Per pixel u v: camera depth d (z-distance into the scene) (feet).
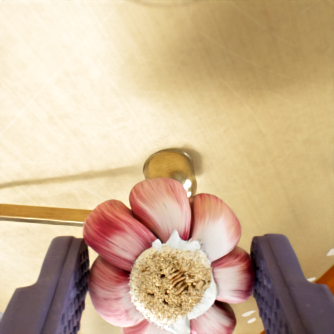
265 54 0.663
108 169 0.799
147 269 0.378
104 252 0.379
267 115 0.750
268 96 0.721
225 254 0.397
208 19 0.613
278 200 0.919
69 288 0.368
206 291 0.387
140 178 0.825
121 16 0.596
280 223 0.978
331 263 1.128
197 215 0.402
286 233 1.009
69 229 0.910
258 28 0.631
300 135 0.792
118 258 0.377
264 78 0.695
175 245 0.383
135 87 0.680
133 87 0.679
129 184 0.833
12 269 0.989
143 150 0.775
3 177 0.784
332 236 1.039
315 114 0.760
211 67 0.669
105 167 0.795
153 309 0.377
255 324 1.337
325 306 0.337
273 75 0.692
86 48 0.624
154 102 0.704
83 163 0.781
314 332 0.312
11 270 0.991
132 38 0.621
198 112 0.728
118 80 0.667
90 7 0.582
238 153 0.807
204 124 0.748
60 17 0.587
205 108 0.724
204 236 0.386
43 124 0.710
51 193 0.827
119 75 0.661
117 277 0.381
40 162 0.768
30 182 0.800
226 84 0.695
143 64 0.652
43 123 0.709
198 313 0.387
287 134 0.787
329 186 0.905
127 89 0.680
